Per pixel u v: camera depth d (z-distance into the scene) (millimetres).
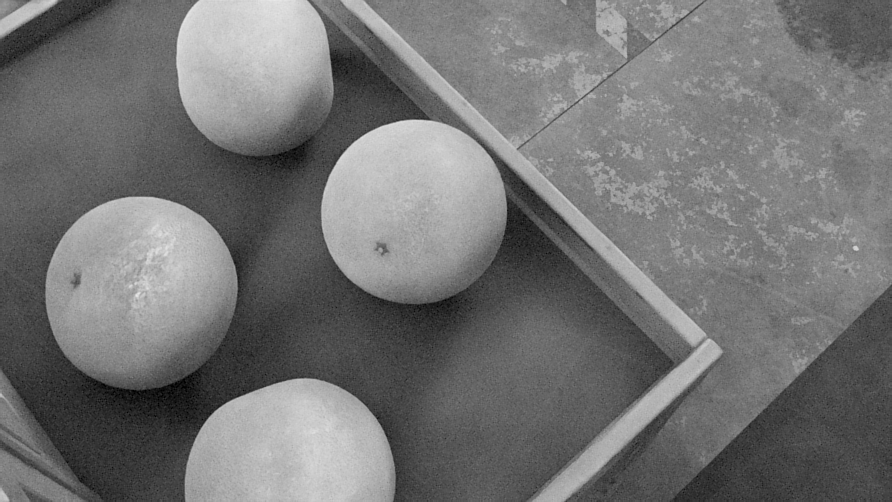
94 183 612
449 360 564
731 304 1331
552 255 591
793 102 1464
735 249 1365
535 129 1446
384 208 503
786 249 1365
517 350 566
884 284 1343
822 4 1538
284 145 580
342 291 582
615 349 566
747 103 1463
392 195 502
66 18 658
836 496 1219
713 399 1277
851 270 1351
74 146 623
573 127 1447
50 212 604
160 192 610
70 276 505
